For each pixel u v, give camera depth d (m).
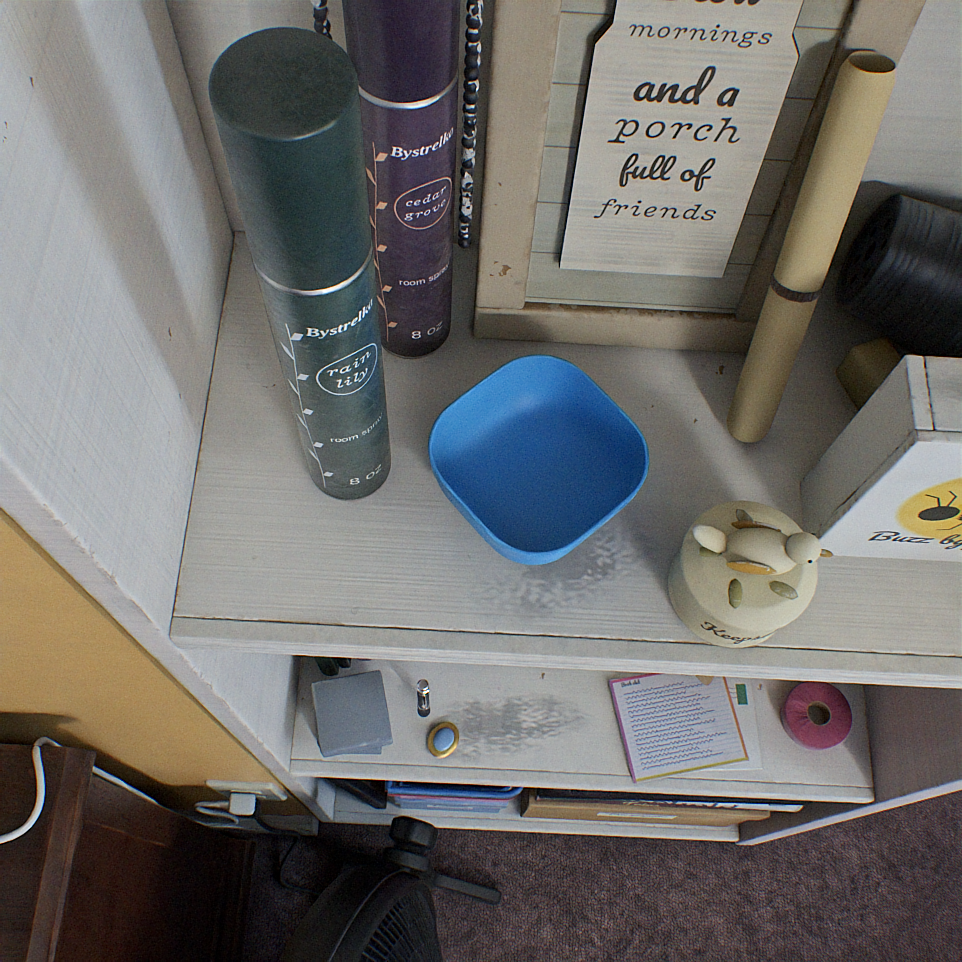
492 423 0.579
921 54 0.492
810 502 0.564
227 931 1.344
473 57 0.416
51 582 0.453
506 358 0.609
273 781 1.059
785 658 0.545
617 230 0.534
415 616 0.545
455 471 0.569
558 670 1.035
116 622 0.521
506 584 0.554
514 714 1.016
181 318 0.529
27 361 0.344
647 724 1.014
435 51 0.398
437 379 0.601
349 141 0.325
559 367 0.562
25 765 0.720
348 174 0.336
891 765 0.968
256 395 0.592
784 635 0.549
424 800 1.318
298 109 0.311
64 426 0.380
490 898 1.397
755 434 0.579
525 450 0.580
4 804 0.710
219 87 0.314
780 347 0.532
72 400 0.386
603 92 0.465
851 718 1.011
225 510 0.564
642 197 0.515
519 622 0.546
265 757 0.907
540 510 0.566
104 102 0.403
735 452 0.591
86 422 0.402
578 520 0.562
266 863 1.430
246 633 0.538
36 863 0.696
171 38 0.485
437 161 0.455
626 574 0.559
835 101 0.442
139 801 0.947
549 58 0.451
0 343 0.324
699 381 0.608
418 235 0.497
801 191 0.479
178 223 0.514
